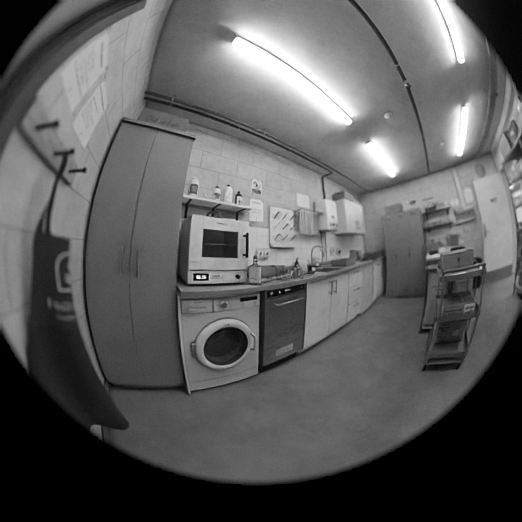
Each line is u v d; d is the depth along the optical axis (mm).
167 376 624
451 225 1886
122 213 802
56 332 140
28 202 176
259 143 2221
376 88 1124
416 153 1969
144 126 969
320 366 995
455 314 432
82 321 436
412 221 2418
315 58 980
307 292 1417
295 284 1305
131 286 732
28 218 177
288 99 1462
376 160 2396
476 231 1327
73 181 461
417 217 2337
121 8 166
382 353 907
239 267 1202
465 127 942
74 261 493
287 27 740
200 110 1597
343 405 443
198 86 1284
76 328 208
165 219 950
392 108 1300
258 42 883
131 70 646
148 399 422
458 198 1792
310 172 2877
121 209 803
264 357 1007
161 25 598
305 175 2765
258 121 1799
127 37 369
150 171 951
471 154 1397
